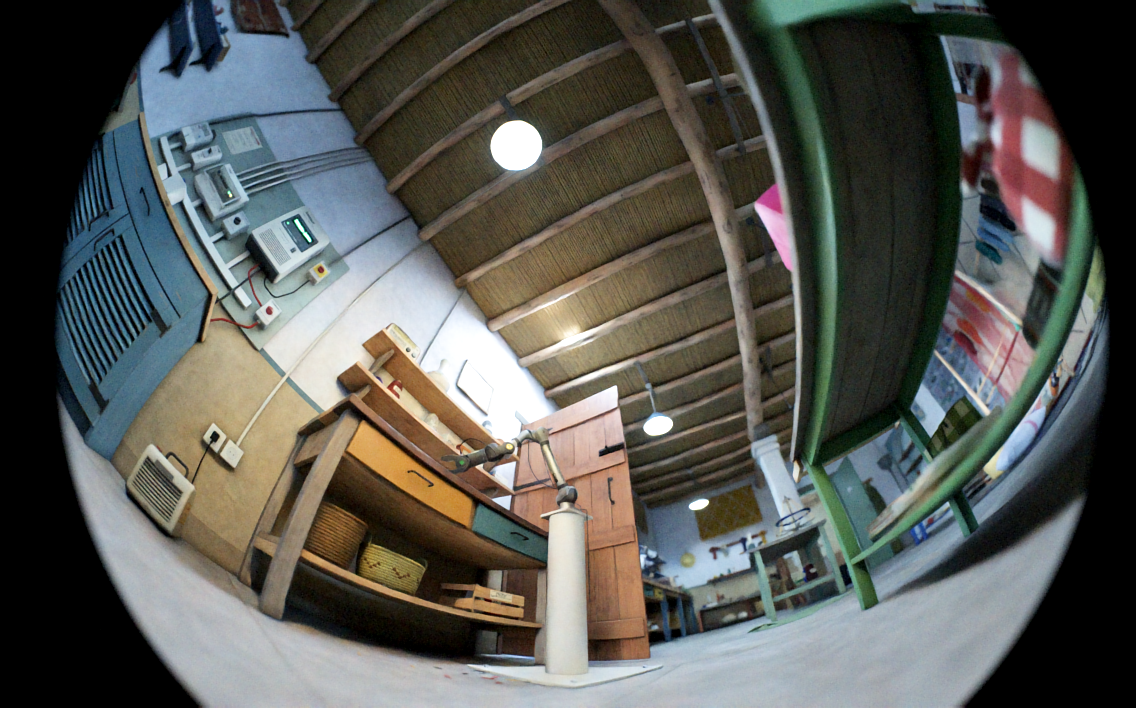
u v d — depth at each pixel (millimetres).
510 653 1302
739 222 2591
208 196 640
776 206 667
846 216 468
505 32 1548
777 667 326
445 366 2067
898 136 335
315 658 212
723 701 235
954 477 203
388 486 888
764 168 2251
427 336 2208
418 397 1849
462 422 1996
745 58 319
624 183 2403
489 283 2946
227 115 668
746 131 2065
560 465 2348
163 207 295
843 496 4074
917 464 3120
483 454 1285
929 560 495
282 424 958
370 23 1287
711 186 2096
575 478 2176
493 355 3019
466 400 2365
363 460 825
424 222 2536
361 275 1740
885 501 3534
